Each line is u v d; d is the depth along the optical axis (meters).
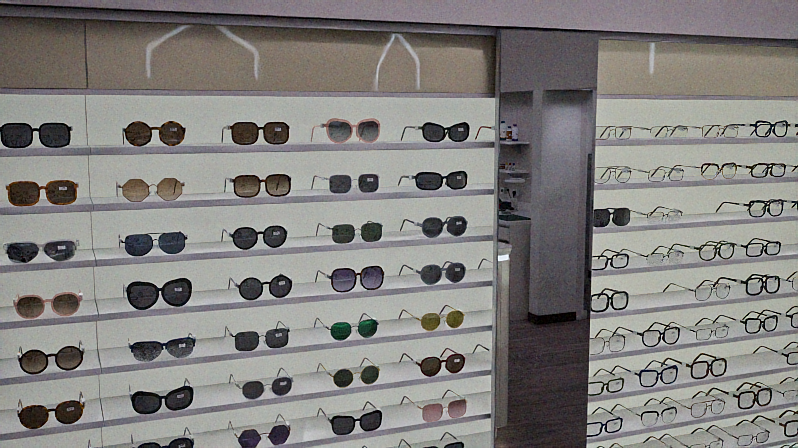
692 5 2.256
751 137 2.483
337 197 1.980
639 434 2.421
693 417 2.514
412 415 2.198
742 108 2.629
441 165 2.251
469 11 2.005
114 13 1.716
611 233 2.493
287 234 2.109
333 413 2.213
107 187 1.930
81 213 1.915
